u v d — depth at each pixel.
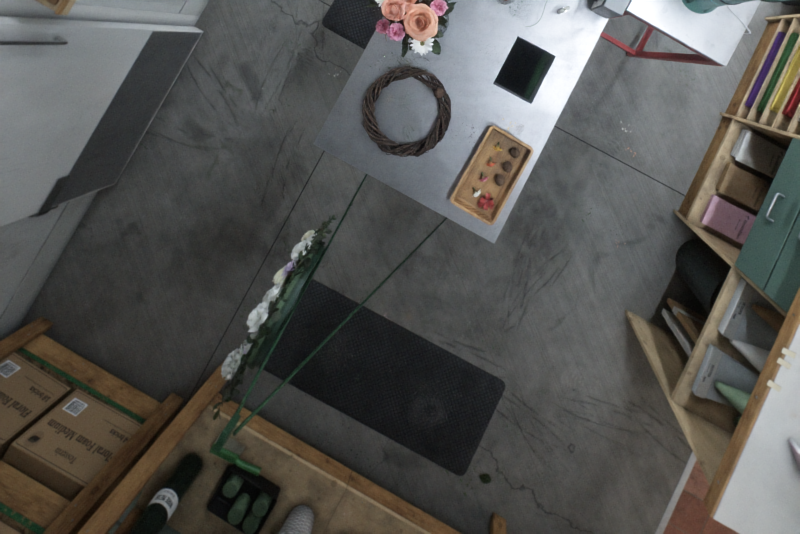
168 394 1.986
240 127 2.081
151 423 1.835
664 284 2.024
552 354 1.999
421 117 1.198
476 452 1.966
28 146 1.511
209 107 2.088
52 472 1.589
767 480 1.143
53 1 1.221
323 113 2.086
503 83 2.011
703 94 2.093
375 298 2.019
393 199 2.054
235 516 1.703
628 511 1.947
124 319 2.012
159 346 2.002
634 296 2.020
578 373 1.993
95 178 1.897
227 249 2.036
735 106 2.032
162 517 1.565
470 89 1.204
